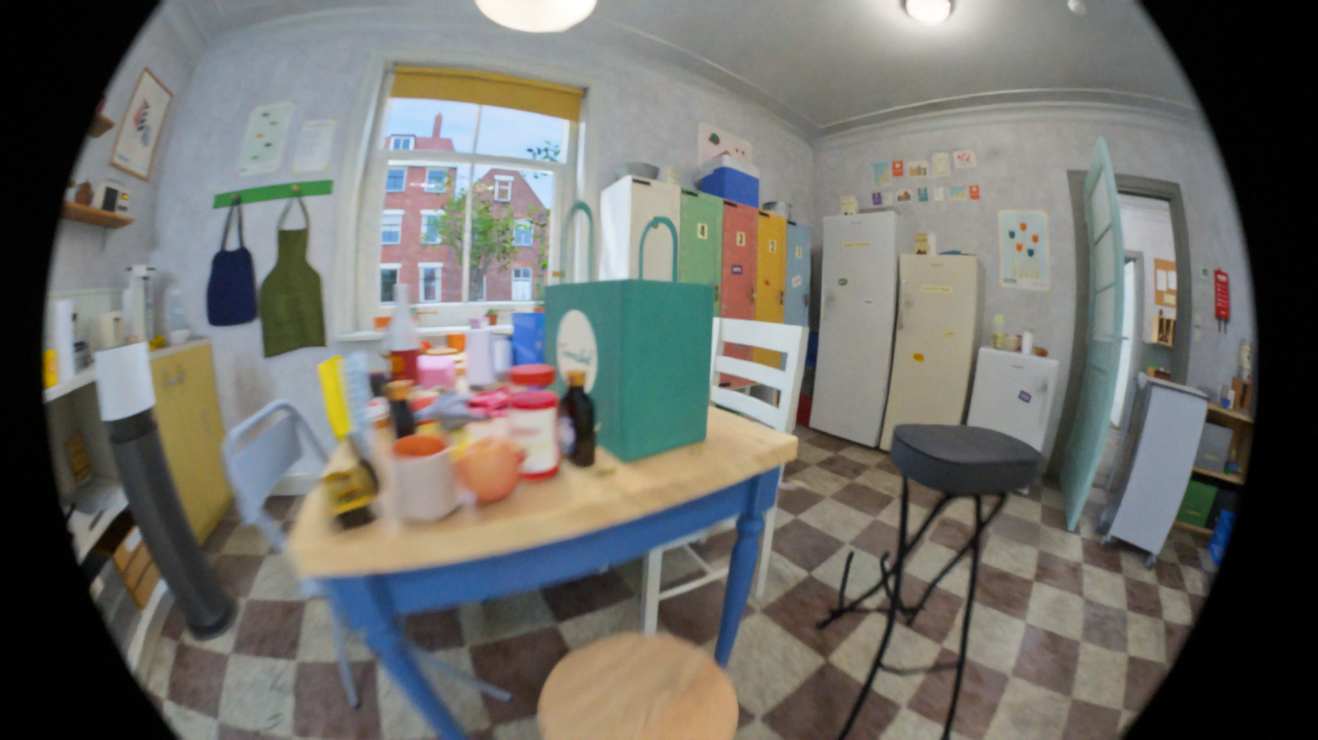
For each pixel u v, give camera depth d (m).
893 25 1.155
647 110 2.105
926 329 1.921
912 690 0.548
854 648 0.771
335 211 1.261
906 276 2.006
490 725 0.530
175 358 0.622
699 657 0.454
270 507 1.091
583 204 0.571
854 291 2.345
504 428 0.641
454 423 0.536
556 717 0.329
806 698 0.631
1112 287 0.798
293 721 0.259
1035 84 0.962
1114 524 0.600
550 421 0.446
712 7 1.374
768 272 2.328
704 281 2.039
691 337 0.567
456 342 1.459
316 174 1.167
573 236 2.101
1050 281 1.464
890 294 2.107
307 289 1.233
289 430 0.594
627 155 2.093
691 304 0.557
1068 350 1.380
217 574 0.536
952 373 1.779
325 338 1.328
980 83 1.292
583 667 0.428
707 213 1.981
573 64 1.776
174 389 0.605
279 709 0.262
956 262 1.692
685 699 0.374
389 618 0.300
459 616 0.890
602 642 0.483
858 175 2.732
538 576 0.426
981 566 0.951
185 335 0.712
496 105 1.660
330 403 0.948
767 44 1.654
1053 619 0.501
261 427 1.162
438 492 0.333
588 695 0.376
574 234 2.086
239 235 0.945
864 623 0.864
